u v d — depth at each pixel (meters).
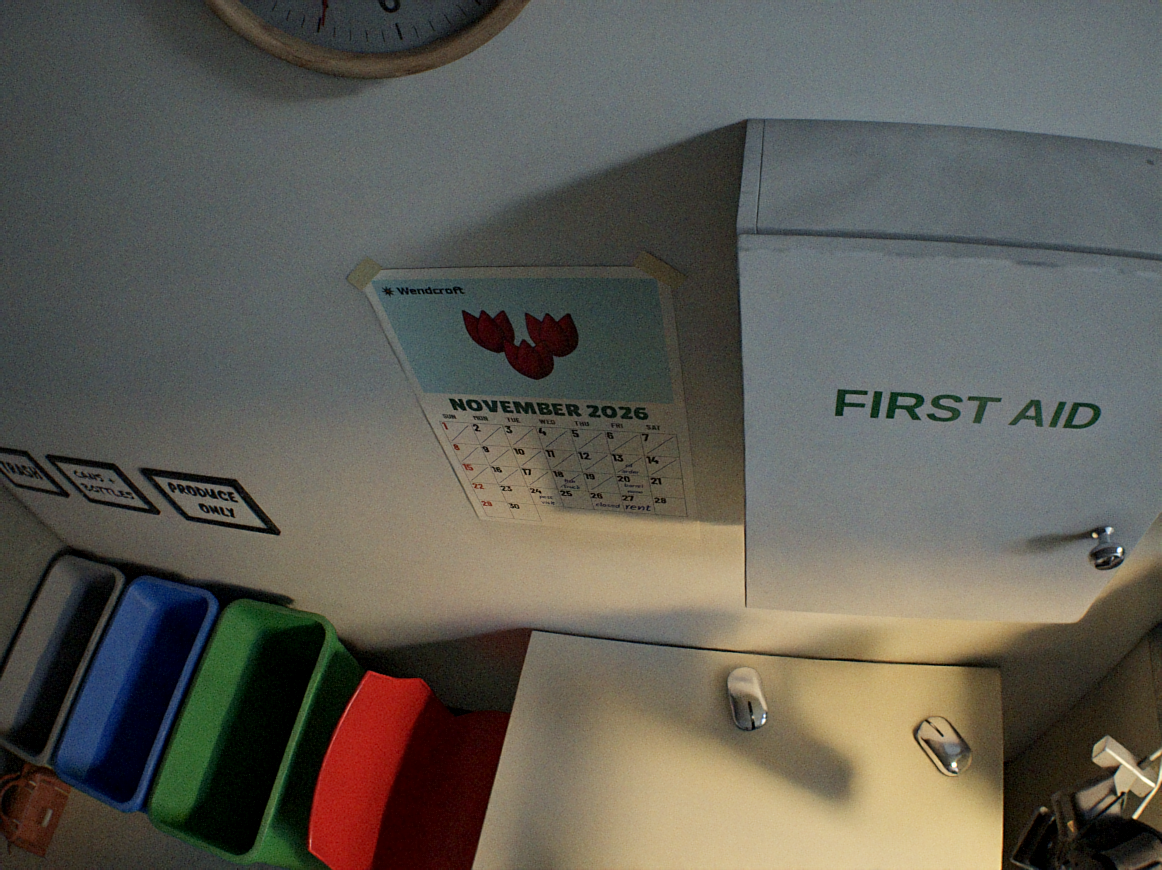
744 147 0.487
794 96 0.490
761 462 0.571
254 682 1.467
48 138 0.620
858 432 0.523
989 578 0.644
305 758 1.255
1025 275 0.389
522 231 0.633
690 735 1.142
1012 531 0.581
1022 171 0.435
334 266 0.706
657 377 0.744
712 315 0.668
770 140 0.488
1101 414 0.457
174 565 1.527
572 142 0.556
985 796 0.989
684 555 1.013
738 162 0.542
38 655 1.462
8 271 0.807
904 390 0.481
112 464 1.177
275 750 1.516
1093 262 0.376
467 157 0.582
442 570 1.204
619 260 0.639
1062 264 0.379
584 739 1.163
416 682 1.358
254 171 0.626
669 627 1.210
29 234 0.742
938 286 0.410
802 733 1.113
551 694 1.221
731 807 1.058
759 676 1.168
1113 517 0.540
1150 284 0.369
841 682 1.155
